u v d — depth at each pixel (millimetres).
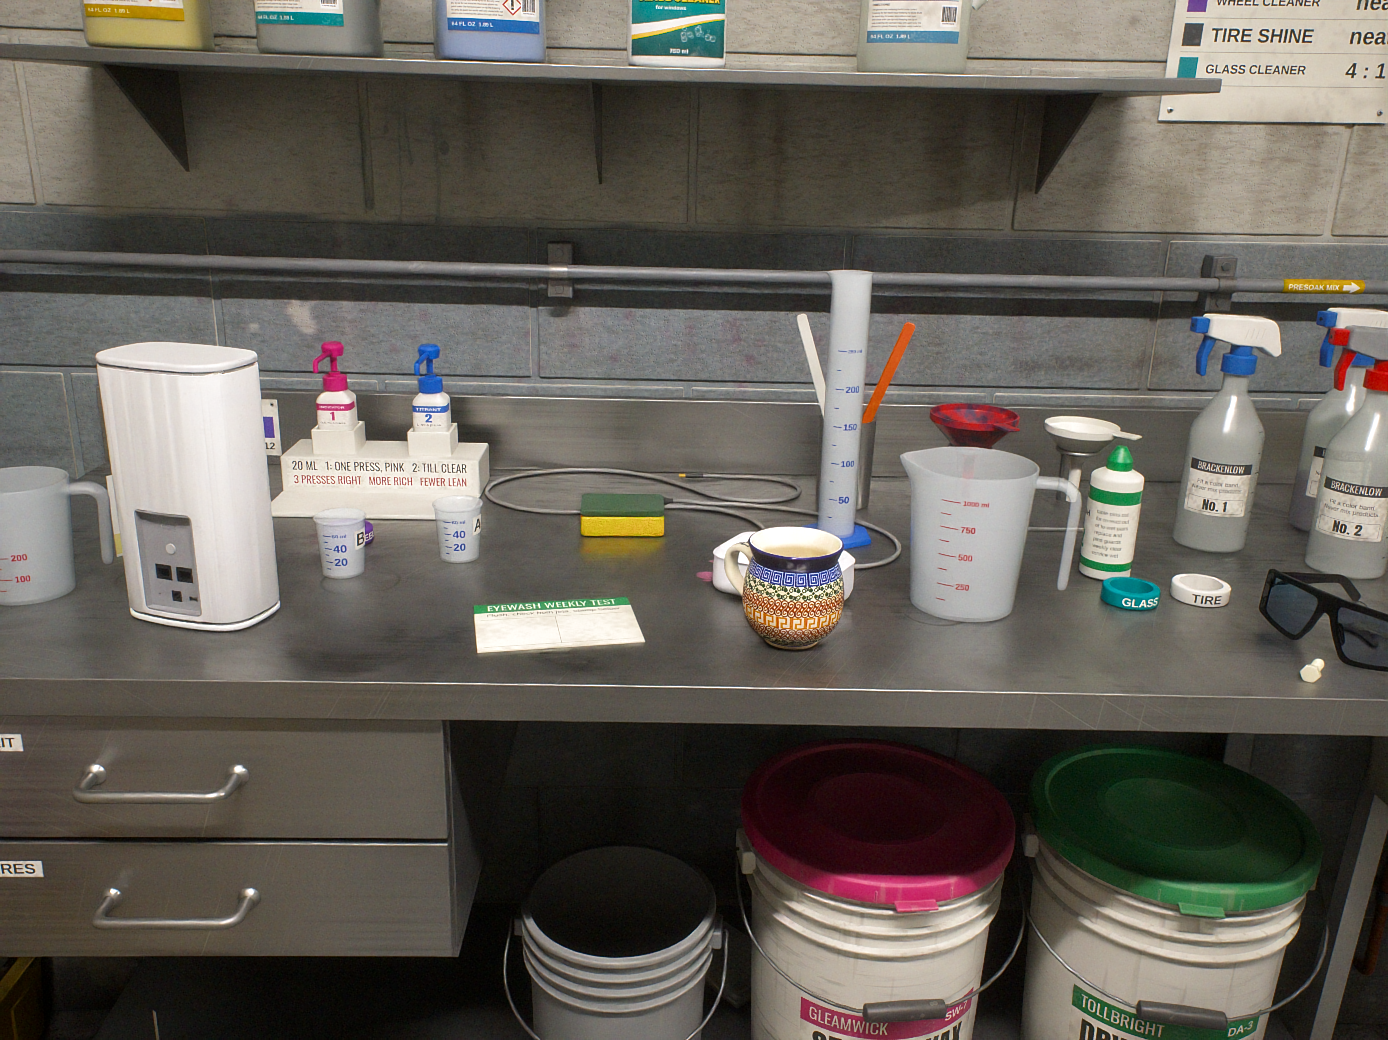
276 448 1591
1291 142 1514
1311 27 1467
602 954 1518
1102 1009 1359
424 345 1458
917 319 1576
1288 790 1808
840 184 1521
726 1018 1585
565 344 1580
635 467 1609
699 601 1187
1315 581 1191
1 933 1089
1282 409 1609
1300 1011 1935
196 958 1675
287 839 1071
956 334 1583
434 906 1088
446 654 1058
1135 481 1233
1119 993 1341
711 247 1543
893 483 1590
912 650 1090
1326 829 1830
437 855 1071
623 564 1279
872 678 1033
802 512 1457
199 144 1496
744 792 1407
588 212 1527
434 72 1224
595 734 1763
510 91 1480
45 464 1622
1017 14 1462
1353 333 1236
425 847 1069
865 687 1016
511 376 1595
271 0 1244
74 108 1481
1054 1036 1427
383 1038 1539
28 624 1099
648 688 1009
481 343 1578
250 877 1075
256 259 1494
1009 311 1575
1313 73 1484
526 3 1254
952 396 1610
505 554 1300
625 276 1505
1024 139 1508
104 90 1475
